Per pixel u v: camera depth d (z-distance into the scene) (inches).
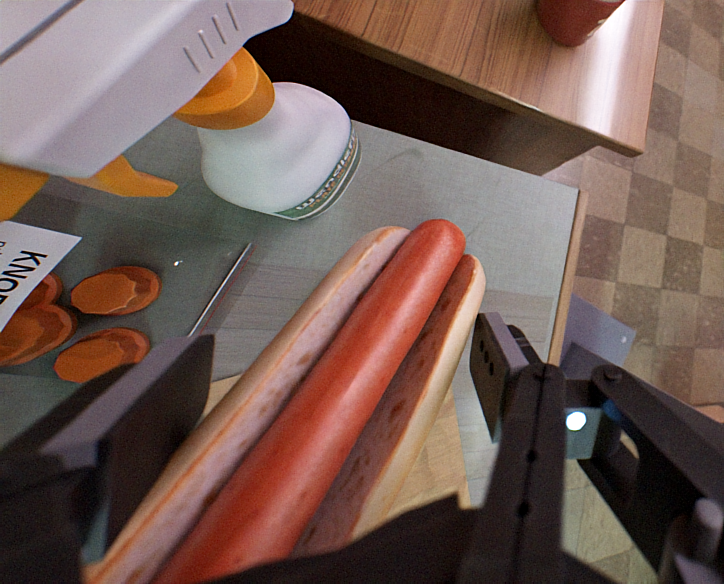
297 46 15.31
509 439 2.34
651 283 54.05
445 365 3.98
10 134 2.78
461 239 4.62
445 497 2.13
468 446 11.80
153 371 2.62
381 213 11.32
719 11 73.35
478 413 12.10
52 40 2.98
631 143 18.03
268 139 6.15
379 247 4.18
